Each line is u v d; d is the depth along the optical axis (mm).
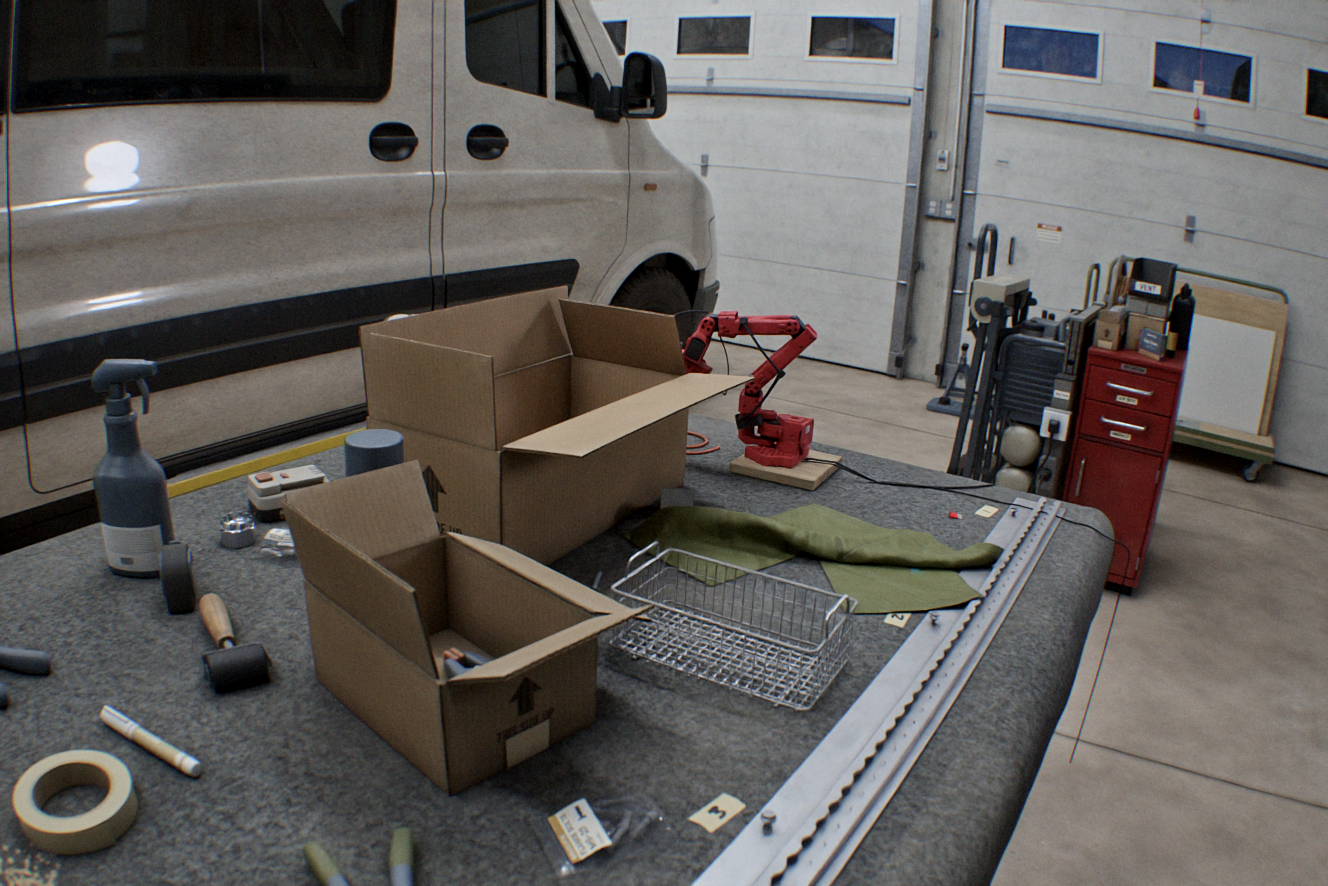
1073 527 1356
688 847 672
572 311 1406
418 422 1053
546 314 1405
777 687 903
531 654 672
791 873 644
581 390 1482
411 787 709
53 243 1844
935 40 5192
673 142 6293
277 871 589
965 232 5335
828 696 891
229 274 2340
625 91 3519
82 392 2004
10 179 1702
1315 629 2675
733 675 921
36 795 579
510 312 1328
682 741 807
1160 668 2461
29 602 888
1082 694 2334
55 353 1911
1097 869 1663
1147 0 4356
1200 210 4518
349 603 739
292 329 2552
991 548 1186
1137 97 4554
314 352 2654
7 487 1892
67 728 693
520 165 3237
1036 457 3068
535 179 3306
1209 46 4229
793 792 739
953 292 5492
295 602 984
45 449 1961
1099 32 4564
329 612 779
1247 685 2349
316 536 733
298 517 748
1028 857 1715
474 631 926
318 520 830
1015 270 5222
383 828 656
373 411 1087
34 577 946
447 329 1212
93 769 626
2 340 1779
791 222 5956
